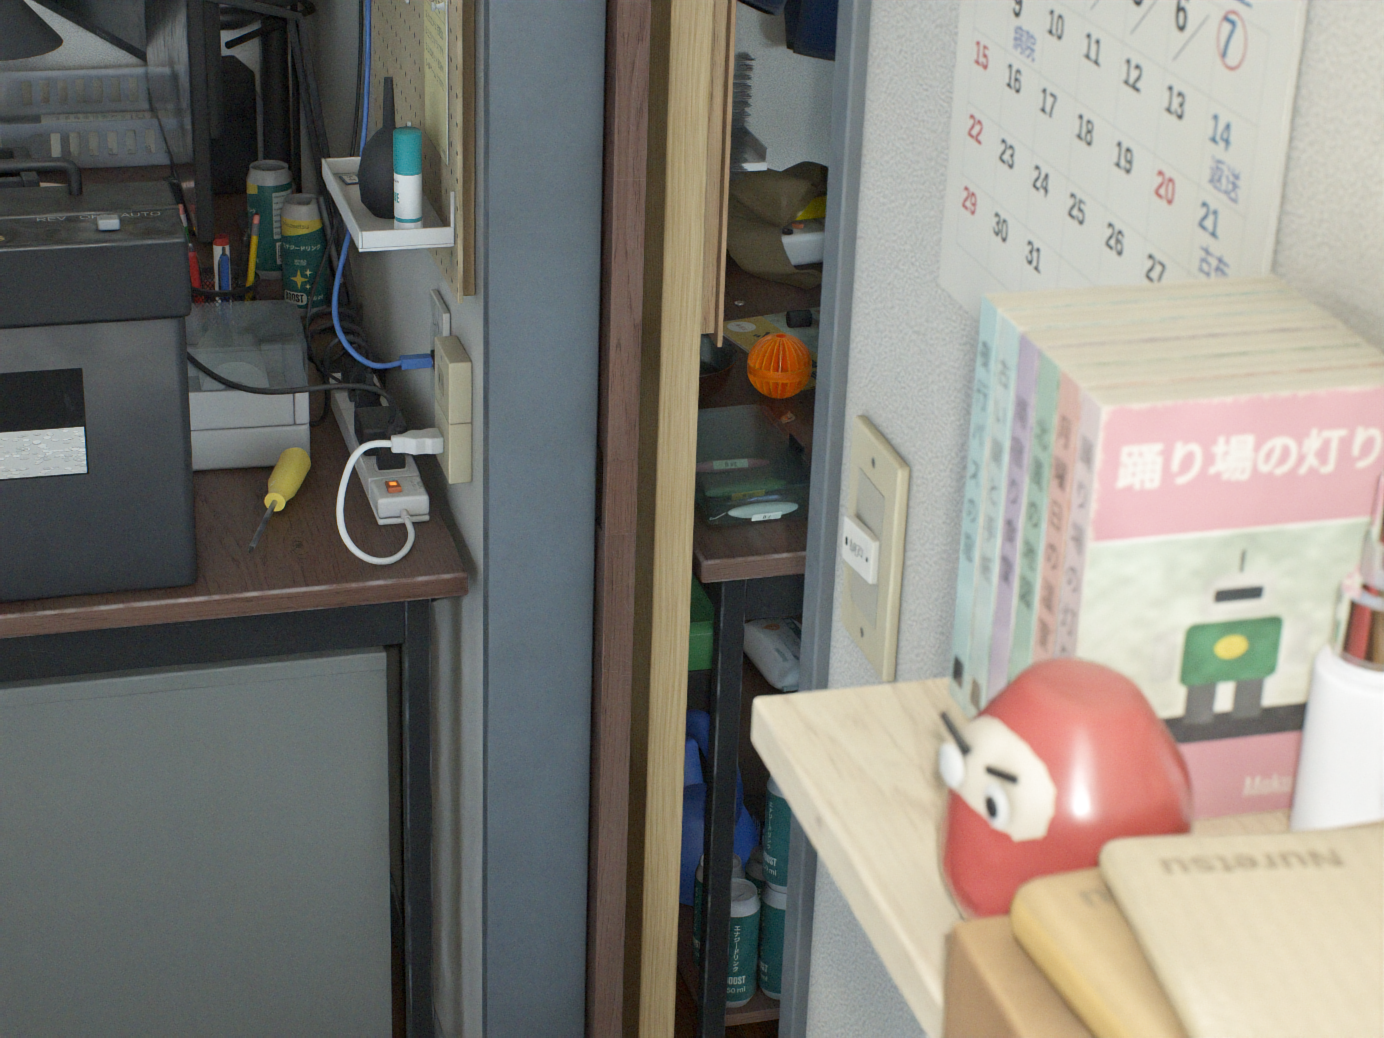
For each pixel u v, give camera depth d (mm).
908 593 1324
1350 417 806
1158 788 742
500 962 2549
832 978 1502
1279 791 860
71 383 2286
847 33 1315
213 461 2626
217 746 2550
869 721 907
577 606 2410
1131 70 1018
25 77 3665
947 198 1217
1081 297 865
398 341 2805
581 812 2503
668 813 2591
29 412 2287
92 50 3730
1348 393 802
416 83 2451
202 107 2685
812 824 865
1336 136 880
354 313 2840
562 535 2375
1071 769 737
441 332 2504
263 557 2459
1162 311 856
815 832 862
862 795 863
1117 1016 644
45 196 2336
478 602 2480
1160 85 995
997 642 878
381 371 2878
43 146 3459
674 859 2615
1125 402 784
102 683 2485
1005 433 856
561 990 2582
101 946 2607
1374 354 827
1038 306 856
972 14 1169
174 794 2559
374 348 2973
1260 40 917
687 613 2503
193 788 2562
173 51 2825
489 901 2517
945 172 1227
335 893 2655
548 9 2170
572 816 2502
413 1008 2665
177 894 2606
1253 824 855
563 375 2310
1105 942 666
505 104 2194
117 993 2635
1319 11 884
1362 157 865
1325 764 781
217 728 2542
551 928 2549
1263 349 828
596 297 2288
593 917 2543
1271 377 807
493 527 2353
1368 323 870
